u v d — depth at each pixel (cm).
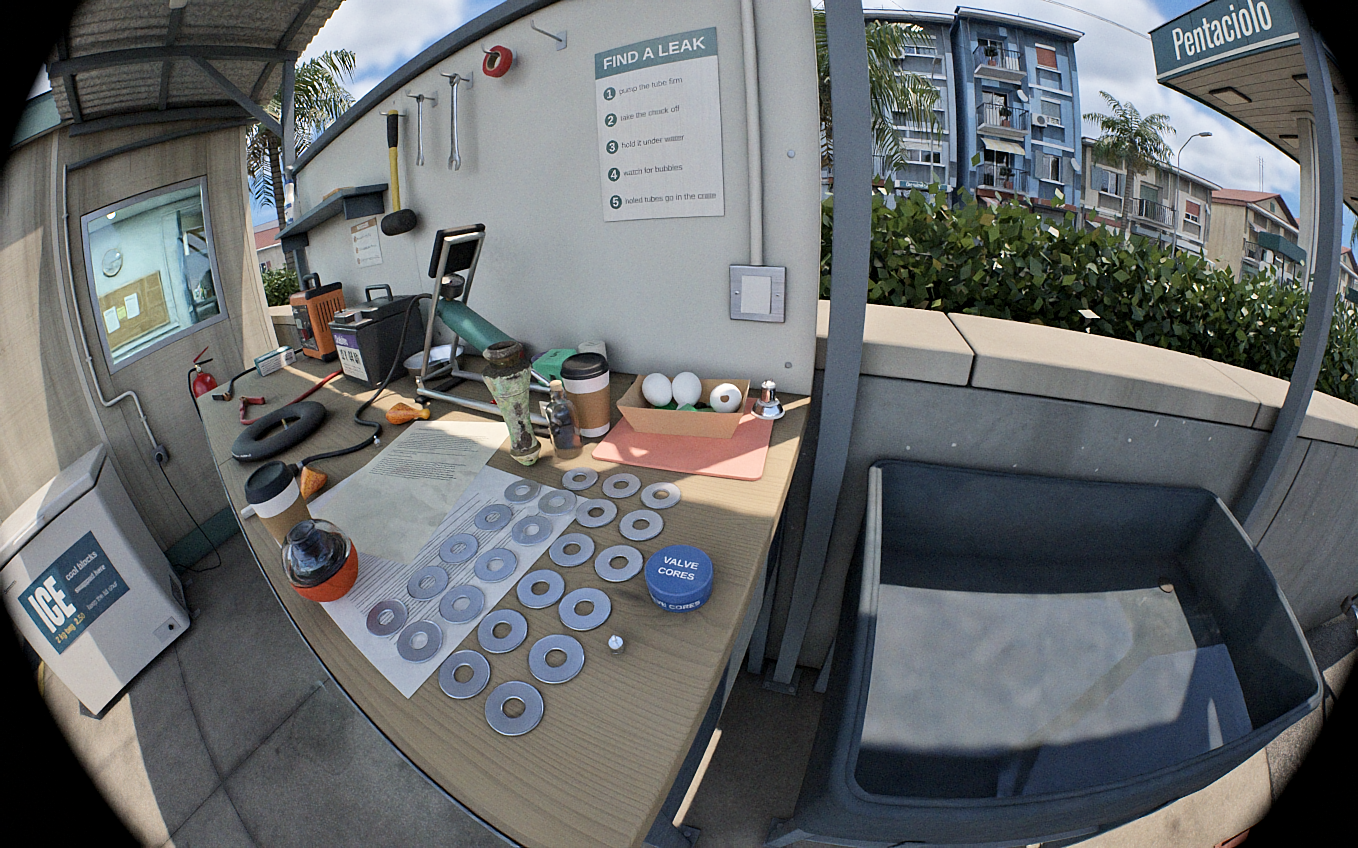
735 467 47.2
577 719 21.0
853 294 51.2
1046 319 94.6
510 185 68.9
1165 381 39.1
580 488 44.8
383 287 77.2
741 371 66.9
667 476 47.0
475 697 21.4
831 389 57.7
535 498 43.3
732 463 48.0
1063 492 50.4
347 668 20.8
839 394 57.5
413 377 76.3
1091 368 45.6
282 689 67.3
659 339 70.3
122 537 43.8
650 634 27.8
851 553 77.0
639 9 47.3
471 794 14.6
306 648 85.9
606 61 52.7
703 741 39.0
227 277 120.2
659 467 48.2
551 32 53.1
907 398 60.8
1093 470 50.3
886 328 64.3
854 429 66.5
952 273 95.2
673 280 64.9
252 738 45.2
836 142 44.0
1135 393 42.4
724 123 51.7
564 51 54.1
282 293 291.1
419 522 38.4
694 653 26.2
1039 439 53.4
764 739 79.7
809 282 57.0
